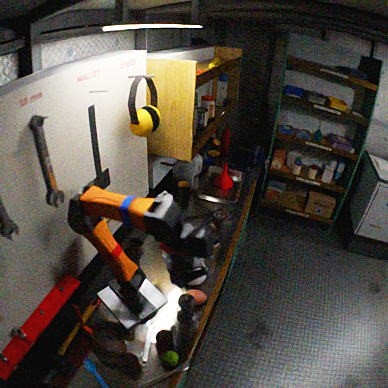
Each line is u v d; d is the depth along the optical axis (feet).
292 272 6.795
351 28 3.421
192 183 4.603
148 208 1.935
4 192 1.531
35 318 1.918
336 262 7.009
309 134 7.501
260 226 8.348
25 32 1.671
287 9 2.532
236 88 5.537
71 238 2.417
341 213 8.877
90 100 2.186
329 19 3.525
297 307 5.837
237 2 2.718
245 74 7.708
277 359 4.696
